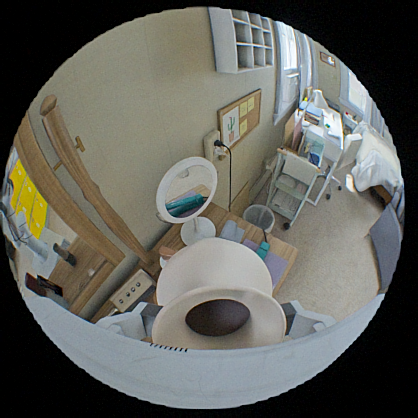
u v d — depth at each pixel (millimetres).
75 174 248
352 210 1576
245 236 679
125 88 307
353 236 1396
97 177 378
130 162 447
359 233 1397
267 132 1274
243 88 696
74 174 246
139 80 321
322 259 1341
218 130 709
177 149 578
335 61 1249
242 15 260
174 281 126
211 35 354
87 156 326
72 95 206
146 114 404
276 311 69
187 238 679
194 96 501
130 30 175
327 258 1335
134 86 322
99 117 300
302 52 934
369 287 991
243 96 726
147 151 477
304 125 1180
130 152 430
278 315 69
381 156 1104
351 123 1952
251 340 79
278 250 632
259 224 1562
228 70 466
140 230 615
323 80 1971
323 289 1177
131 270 669
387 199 1269
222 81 558
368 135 1346
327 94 2175
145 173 514
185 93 465
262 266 136
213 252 134
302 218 1607
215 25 302
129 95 328
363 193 1692
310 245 1440
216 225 717
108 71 238
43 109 122
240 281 113
